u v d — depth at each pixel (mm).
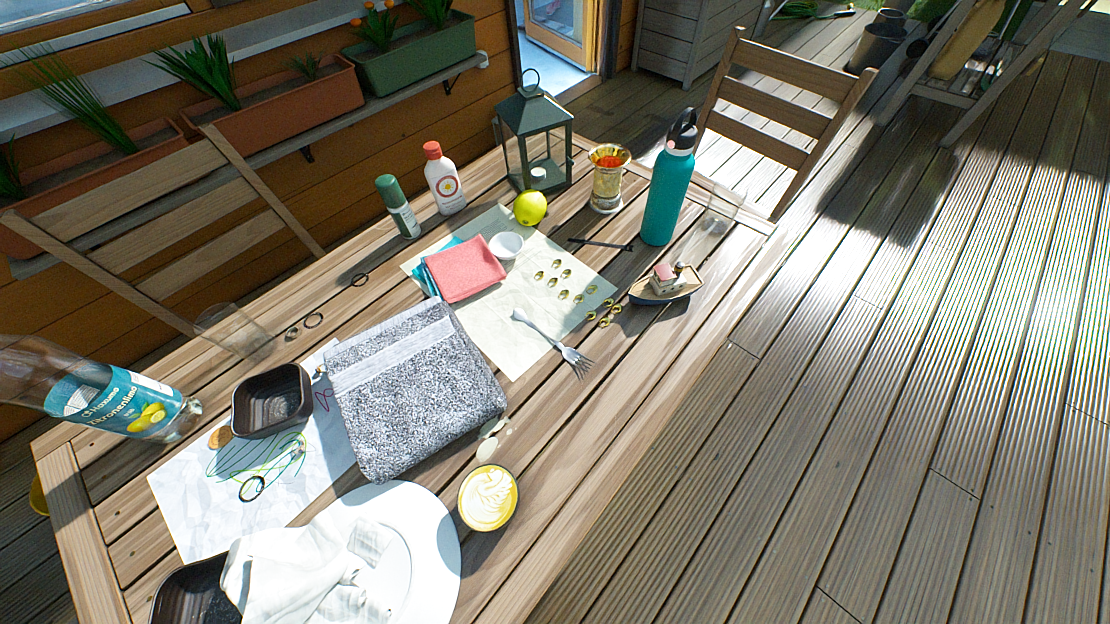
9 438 1422
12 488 1260
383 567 478
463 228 858
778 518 1140
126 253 851
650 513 1159
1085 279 1604
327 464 572
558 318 710
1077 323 1485
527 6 2936
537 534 512
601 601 1041
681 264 660
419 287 764
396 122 1776
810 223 1847
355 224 1917
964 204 1891
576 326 699
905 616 1001
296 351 688
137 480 568
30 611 1068
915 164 2081
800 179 1137
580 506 529
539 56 3012
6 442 1351
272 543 471
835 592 1036
